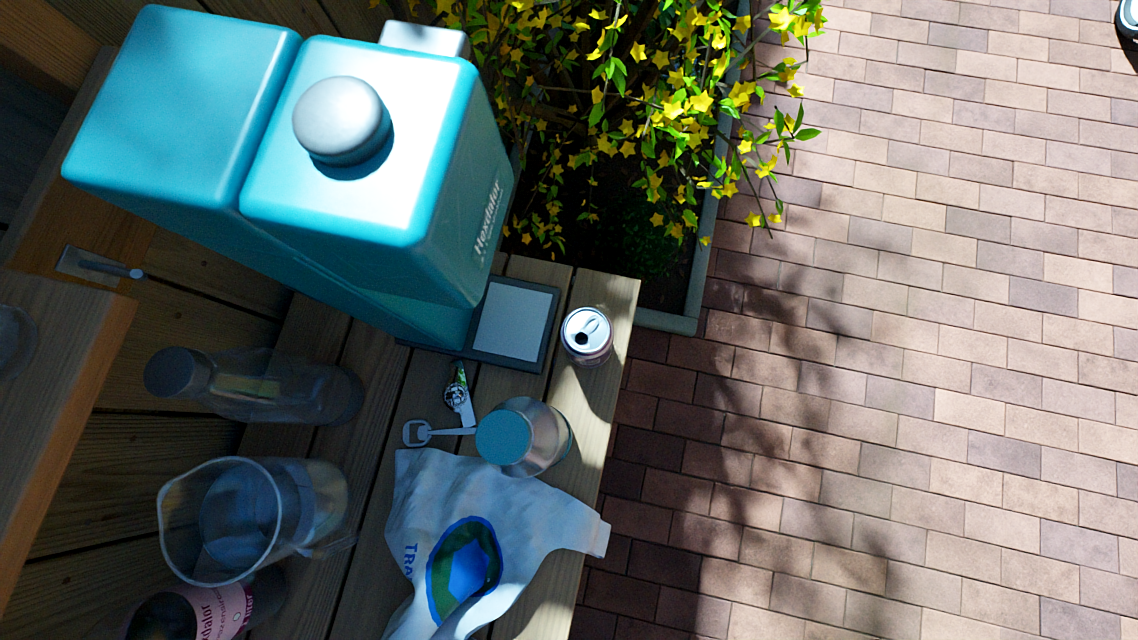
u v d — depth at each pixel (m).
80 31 0.377
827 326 1.578
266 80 0.271
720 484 1.480
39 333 0.316
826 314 1.587
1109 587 1.392
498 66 0.863
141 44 0.278
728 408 1.529
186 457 0.645
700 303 1.565
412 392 0.702
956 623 1.381
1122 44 1.781
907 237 1.639
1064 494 1.449
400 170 0.255
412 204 0.251
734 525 1.453
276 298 0.751
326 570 0.652
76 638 0.553
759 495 1.470
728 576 1.423
